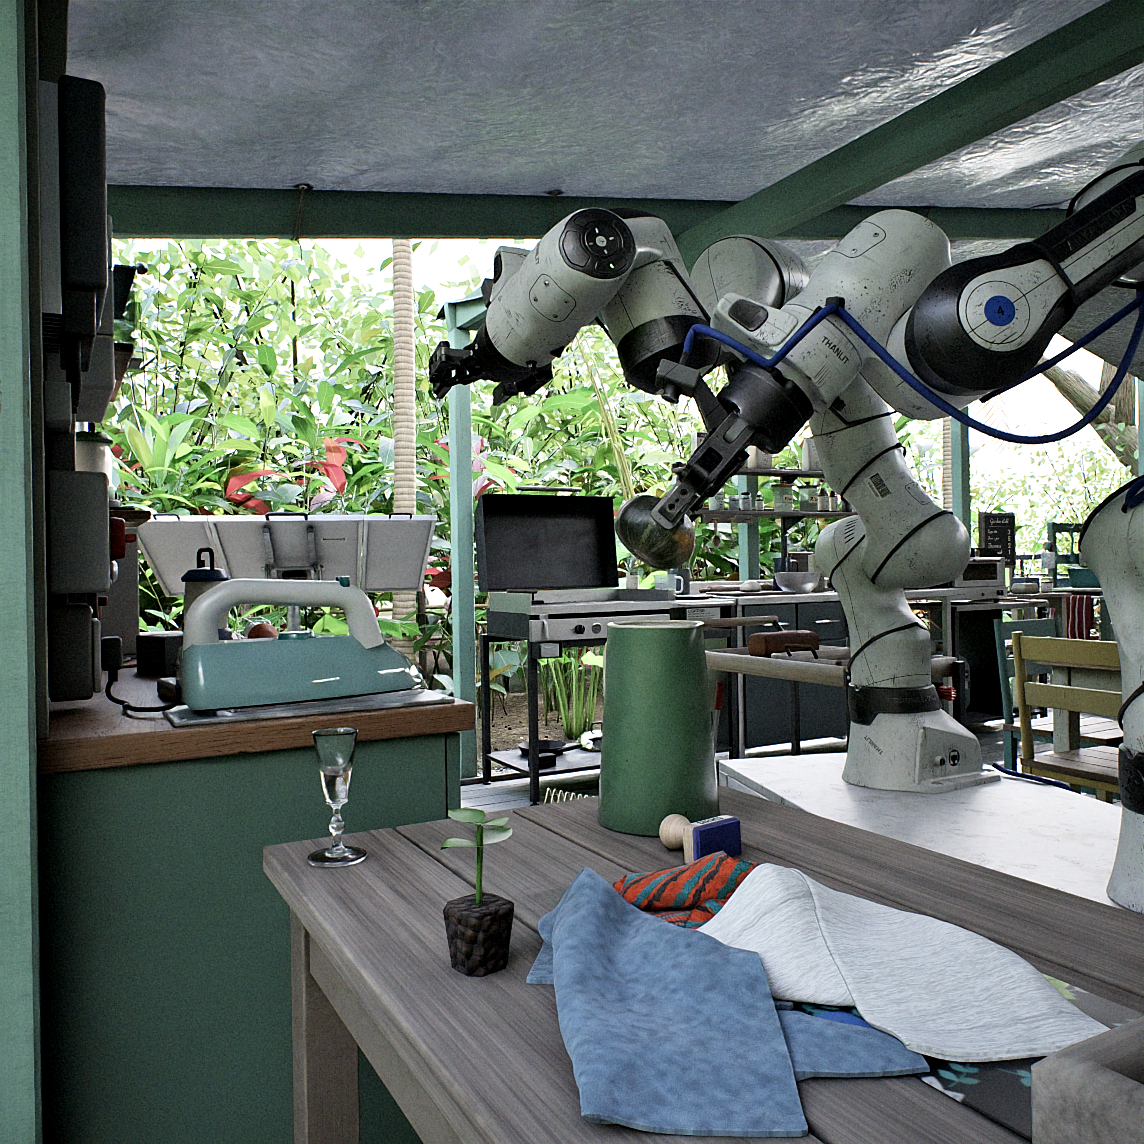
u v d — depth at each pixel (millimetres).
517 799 4405
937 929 590
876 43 2293
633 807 916
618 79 2319
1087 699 2714
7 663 832
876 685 1348
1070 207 841
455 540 4750
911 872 793
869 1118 442
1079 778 2765
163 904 977
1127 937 648
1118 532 891
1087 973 595
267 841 1027
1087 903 714
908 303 814
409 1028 538
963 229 4354
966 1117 442
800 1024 512
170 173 2626
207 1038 996
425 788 1113
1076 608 6597
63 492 1008
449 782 1130
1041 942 642
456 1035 528
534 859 846
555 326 924
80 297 1004
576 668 6813
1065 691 2775
